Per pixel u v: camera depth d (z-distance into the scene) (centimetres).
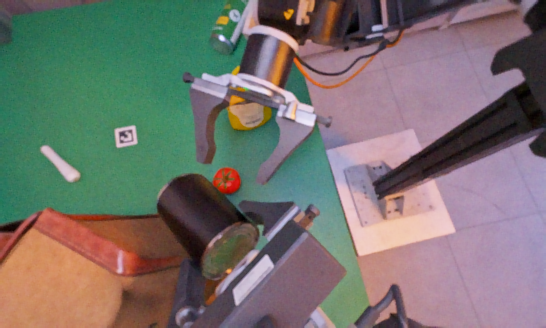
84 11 76.6
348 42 42.7
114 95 70.8
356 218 97.0
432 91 160.4
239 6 70.2
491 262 138.6
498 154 151.4
